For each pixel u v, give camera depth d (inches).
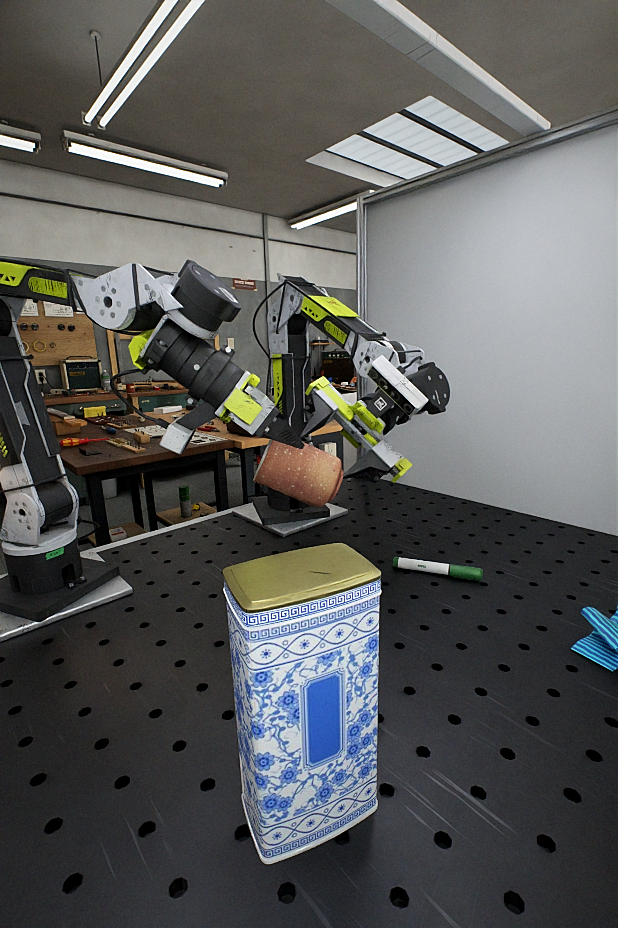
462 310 37.63
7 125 113.87
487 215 34.66
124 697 18.16
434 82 101.44
